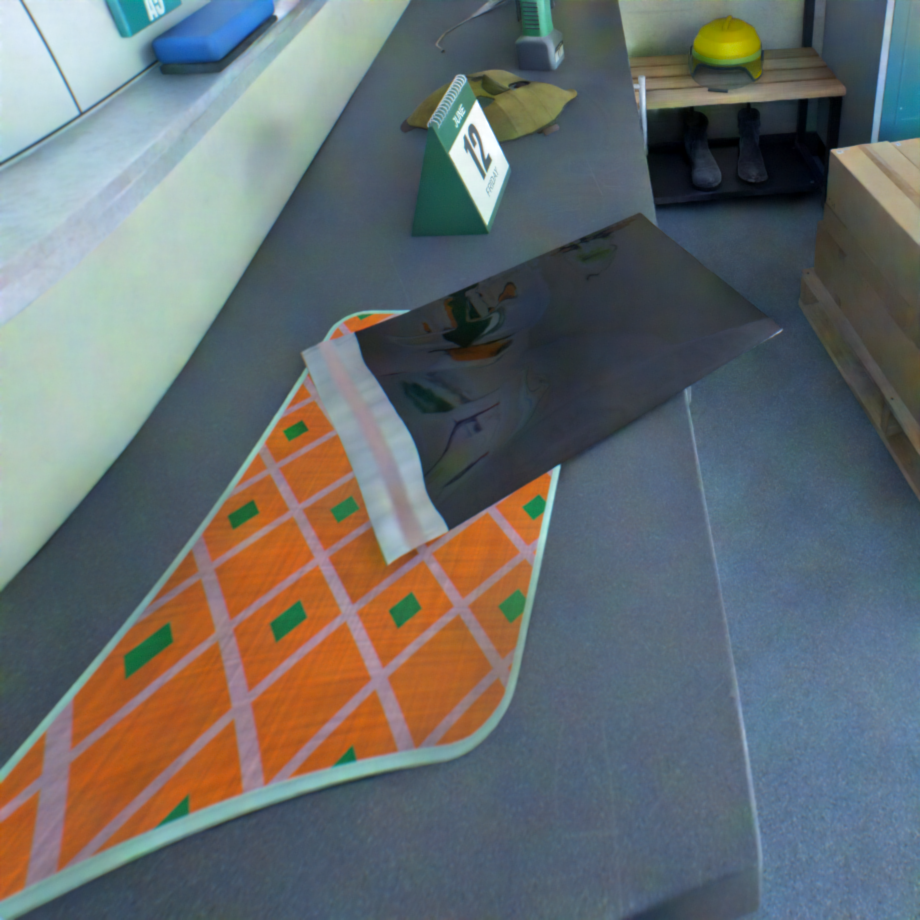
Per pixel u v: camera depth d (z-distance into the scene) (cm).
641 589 46.5
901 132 216.3
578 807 38.1
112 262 55.5
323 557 48.2
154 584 48.0
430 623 44.6
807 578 135.9
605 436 56.0
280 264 74.8
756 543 141.7
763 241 226.5
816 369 180.9
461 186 76.8
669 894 36.3
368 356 62.4
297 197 85.7
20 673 45.8
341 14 108.7
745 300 69.3
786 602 132.1
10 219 41.1
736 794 38.4
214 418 58.1
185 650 44.7
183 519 51.2
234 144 74.1
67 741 42.9
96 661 45.2
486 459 53.7
